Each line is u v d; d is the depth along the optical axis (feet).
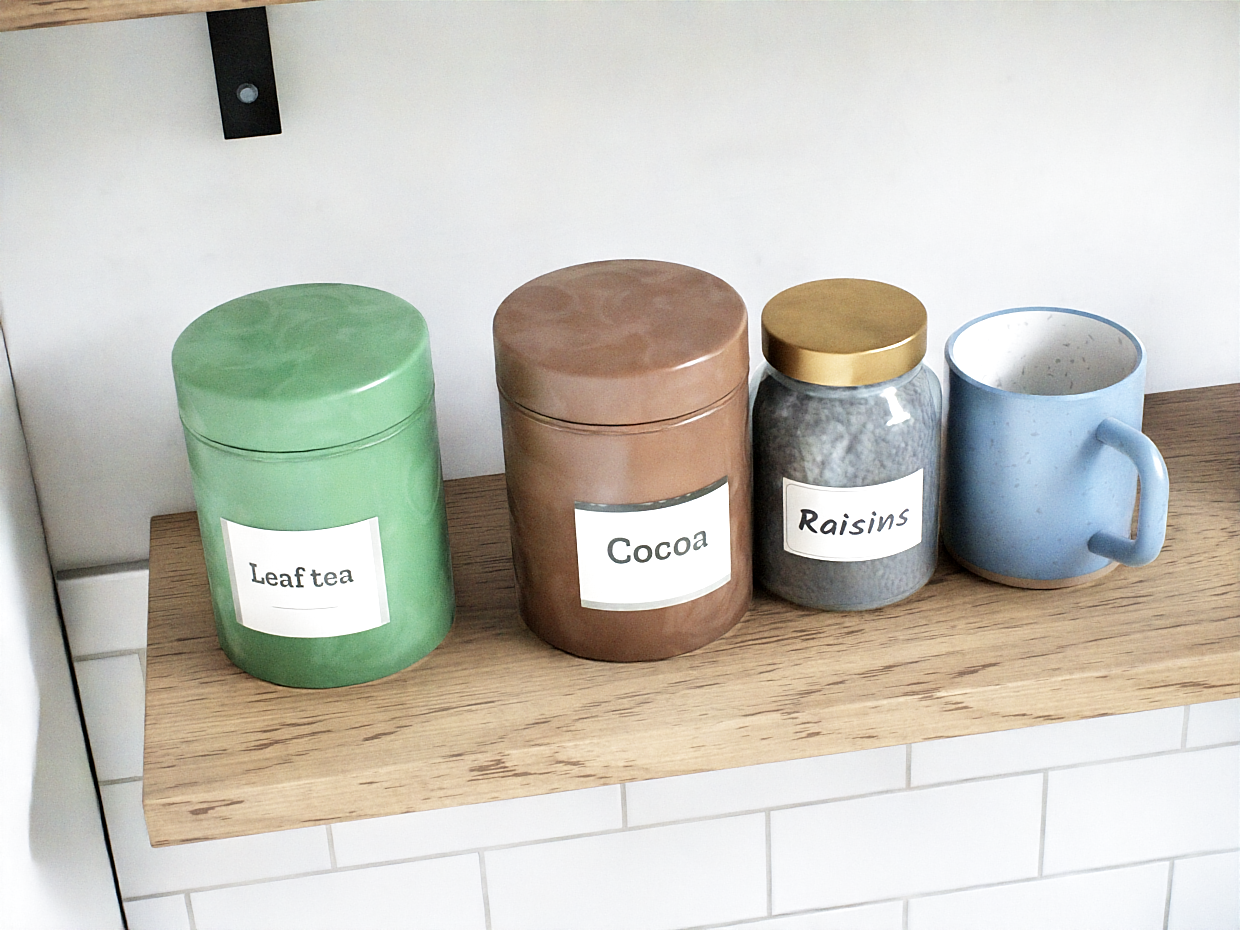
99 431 3.378
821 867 3.987
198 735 2.947
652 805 3.858
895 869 4.017
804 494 3.017
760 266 3.413
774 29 3.229
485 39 3.169
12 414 3.287
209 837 2.877
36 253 3.223
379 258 3.309
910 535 3.063
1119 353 3.138
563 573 2.991
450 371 3.420
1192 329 3.589
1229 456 3.416
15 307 3.259
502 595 3.191
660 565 2.957
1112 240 3.486
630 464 2.876
